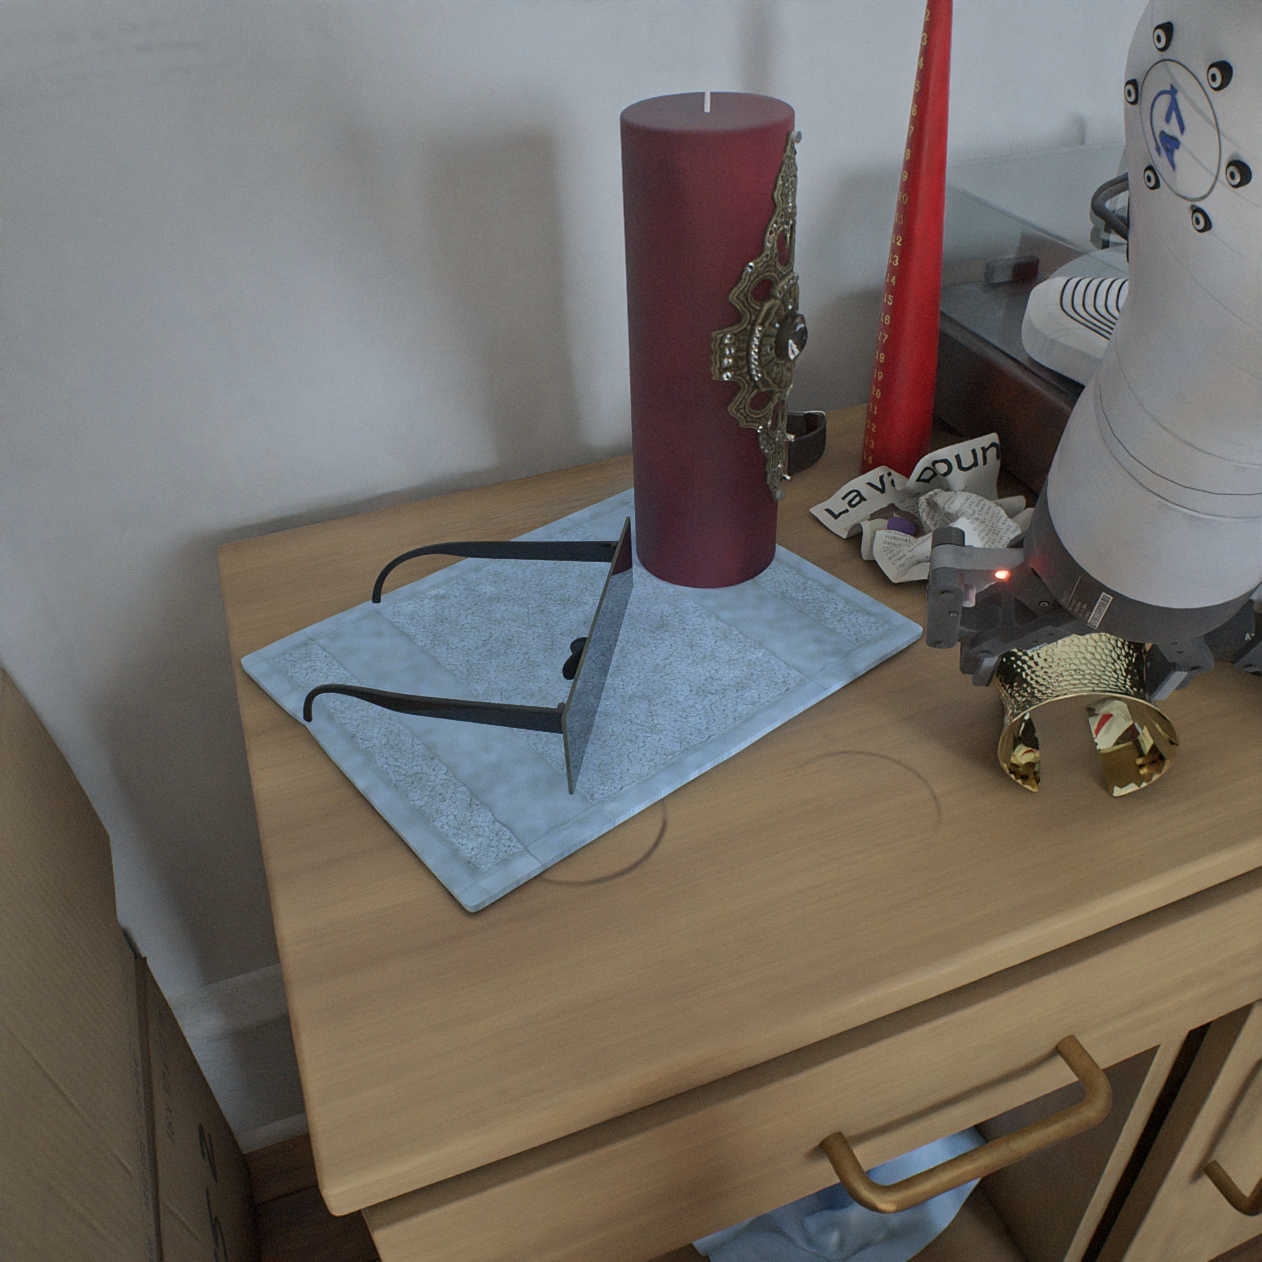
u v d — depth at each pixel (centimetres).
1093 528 33.1
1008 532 58.4
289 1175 98.7
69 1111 50.3
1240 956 48.4
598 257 69.4
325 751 51.5
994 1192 78.5
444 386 70.5
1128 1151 63.9
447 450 73.0
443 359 69.5
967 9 68.7
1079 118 75.8
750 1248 77.2
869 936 42.0
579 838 46.0
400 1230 36.5
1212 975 48.4
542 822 46.8
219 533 70.5
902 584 60.0
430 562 63.8
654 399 54.3
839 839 45.9
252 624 59.7
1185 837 45.1
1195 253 21.8
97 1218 48.6
